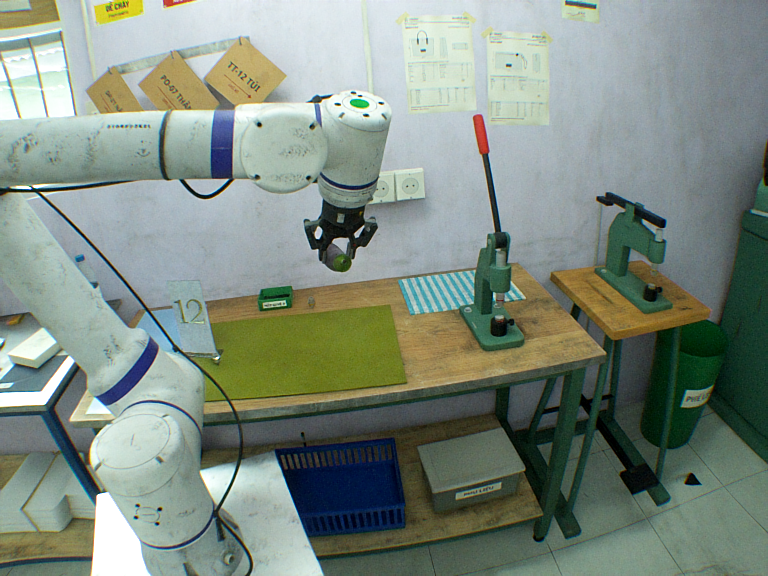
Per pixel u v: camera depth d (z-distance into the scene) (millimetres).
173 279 1451
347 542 1306
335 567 1397
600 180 1500
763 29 1317
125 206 1328
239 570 695
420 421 1824
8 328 1290
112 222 1341
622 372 1883
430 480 1351
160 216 1360
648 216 1167
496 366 1050
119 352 706
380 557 1428
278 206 1403
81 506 1304
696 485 1468
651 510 1421
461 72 1302
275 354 1162
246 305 1435
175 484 597
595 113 1398
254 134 488
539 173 1465
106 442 603
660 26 1282
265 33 1184
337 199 748
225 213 1388
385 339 1191
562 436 1185
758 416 1555
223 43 1175
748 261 1581
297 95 1274
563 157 1451
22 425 1612
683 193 1562
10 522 1234
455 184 1447
